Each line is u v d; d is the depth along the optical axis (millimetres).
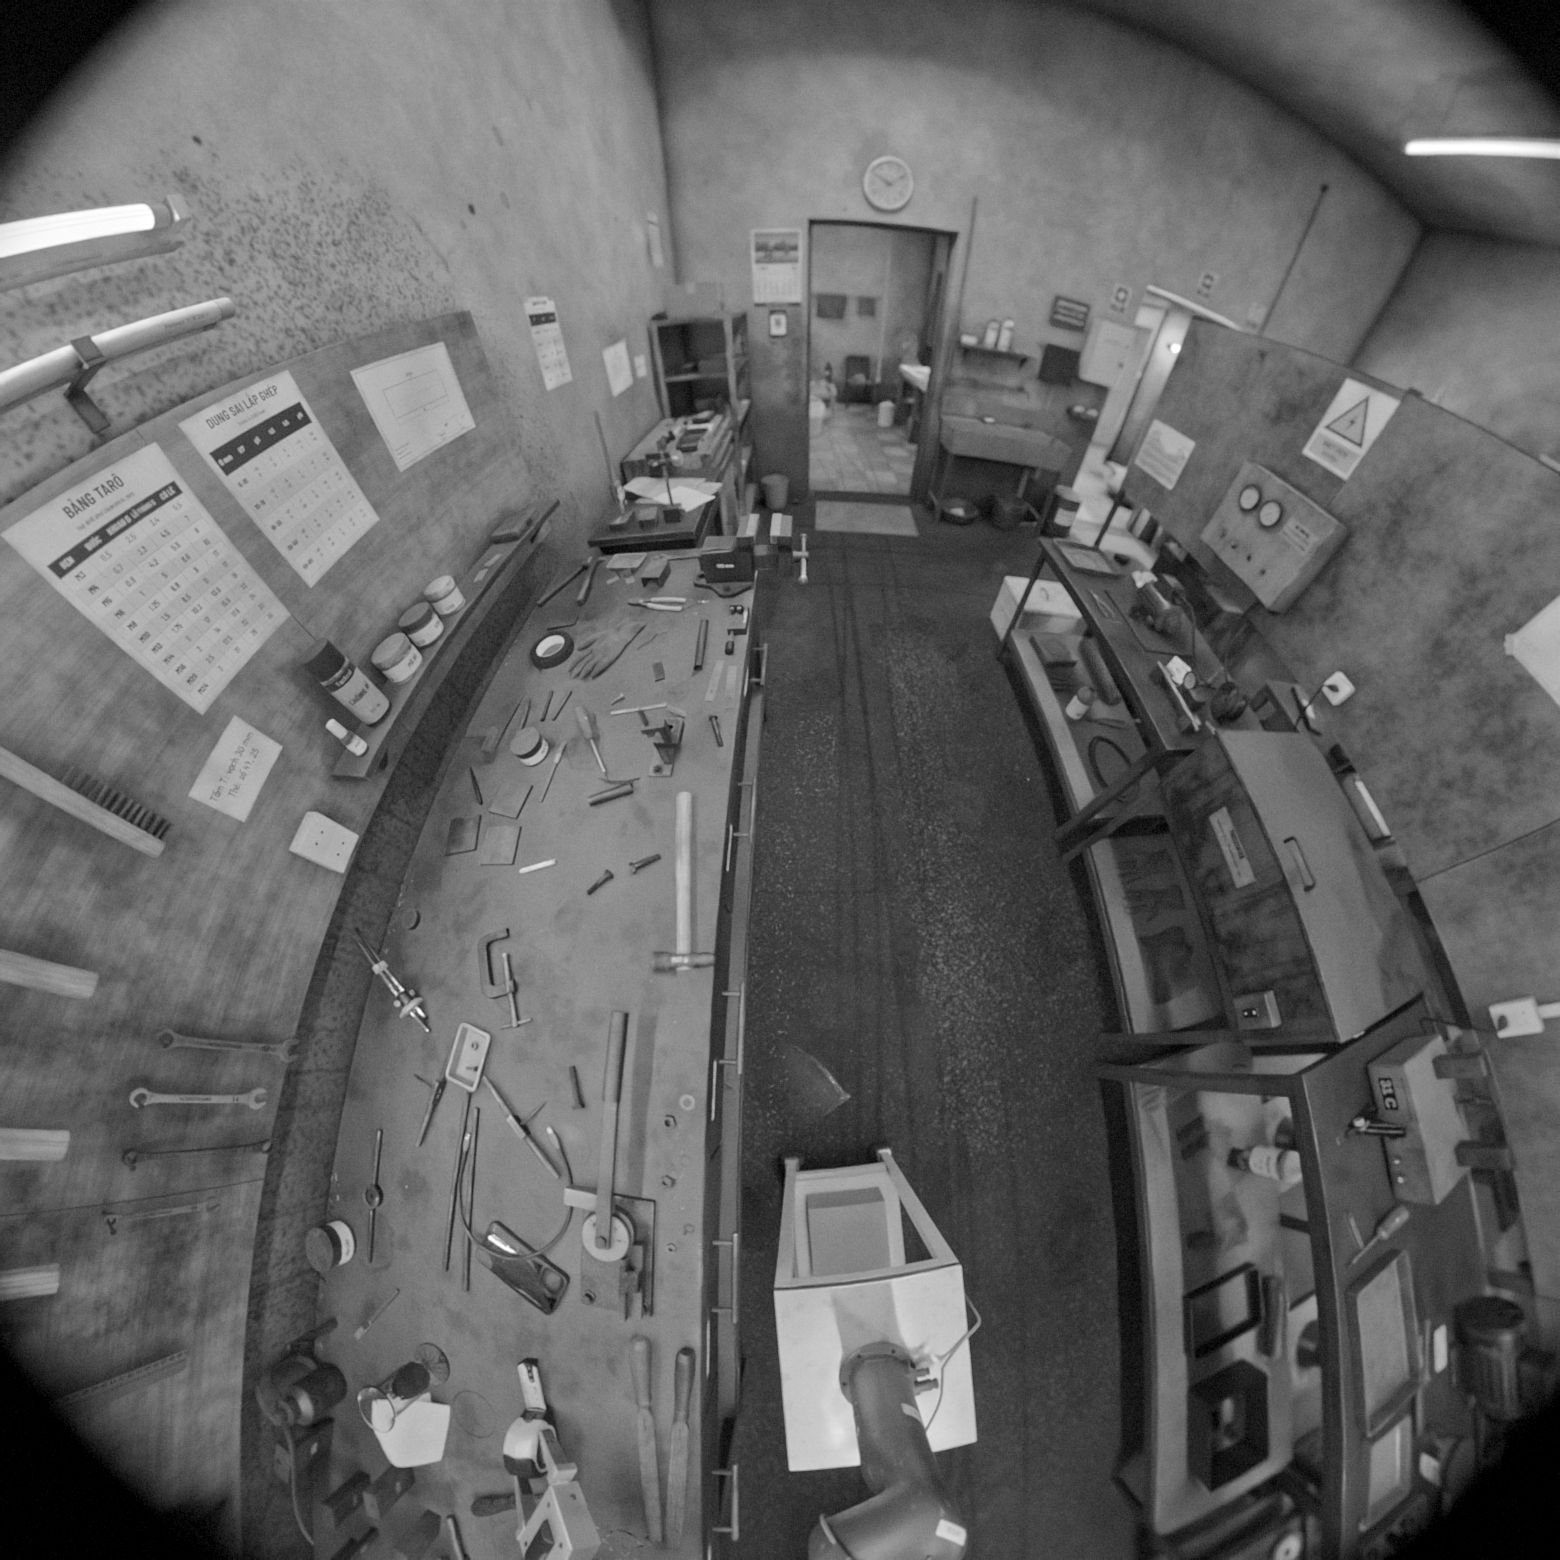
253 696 358
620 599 1130
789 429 2821
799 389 2559
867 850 1618
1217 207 1057
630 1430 207
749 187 1434
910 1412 225
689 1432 214
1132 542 3287
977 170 1278
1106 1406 436
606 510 1565
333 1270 247
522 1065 504
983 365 2320
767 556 1082
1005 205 1421
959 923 1453
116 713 179
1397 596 557
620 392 1496
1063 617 2060
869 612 2426
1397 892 566
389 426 508
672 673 960
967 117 1037
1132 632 1276
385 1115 417
